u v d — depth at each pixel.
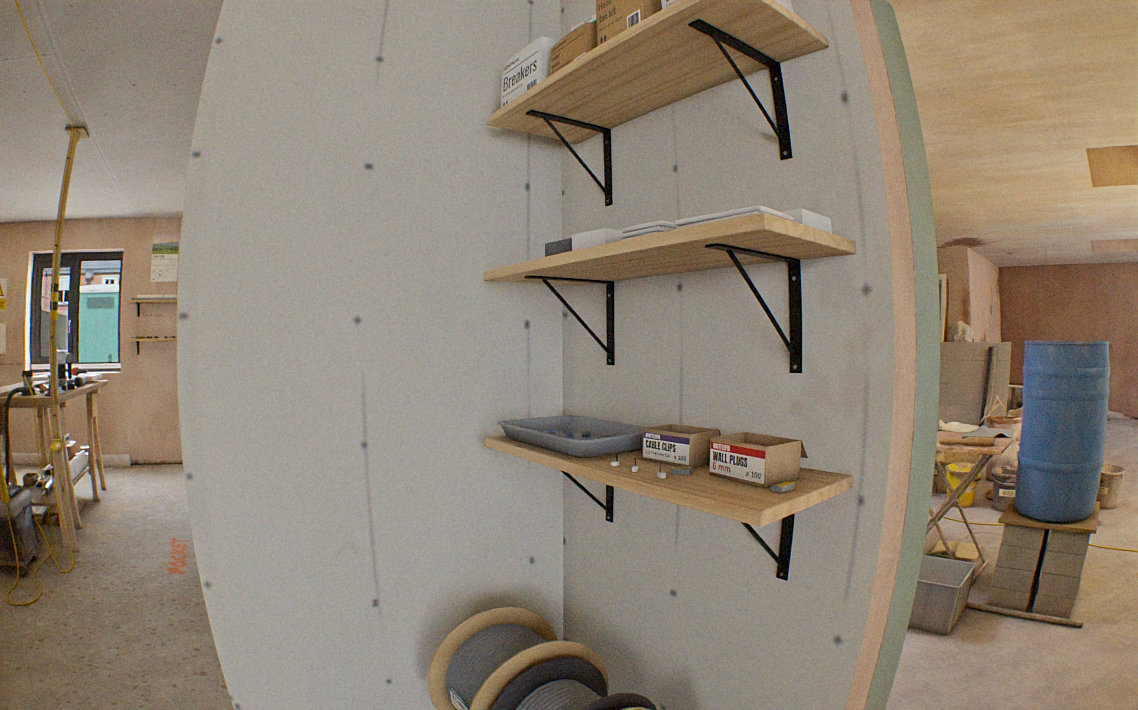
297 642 1.062
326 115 1.100
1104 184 2.735
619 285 1.259
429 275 1.248
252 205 1.024
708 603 1.033
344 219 1.137
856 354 0.791
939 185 3.752
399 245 1.208
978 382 5.599
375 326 1.182
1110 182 2.678
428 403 1.250
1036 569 1.667
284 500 1.068
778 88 0.874
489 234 1.328
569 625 1.429
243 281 1.021
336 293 1.133
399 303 1.211
